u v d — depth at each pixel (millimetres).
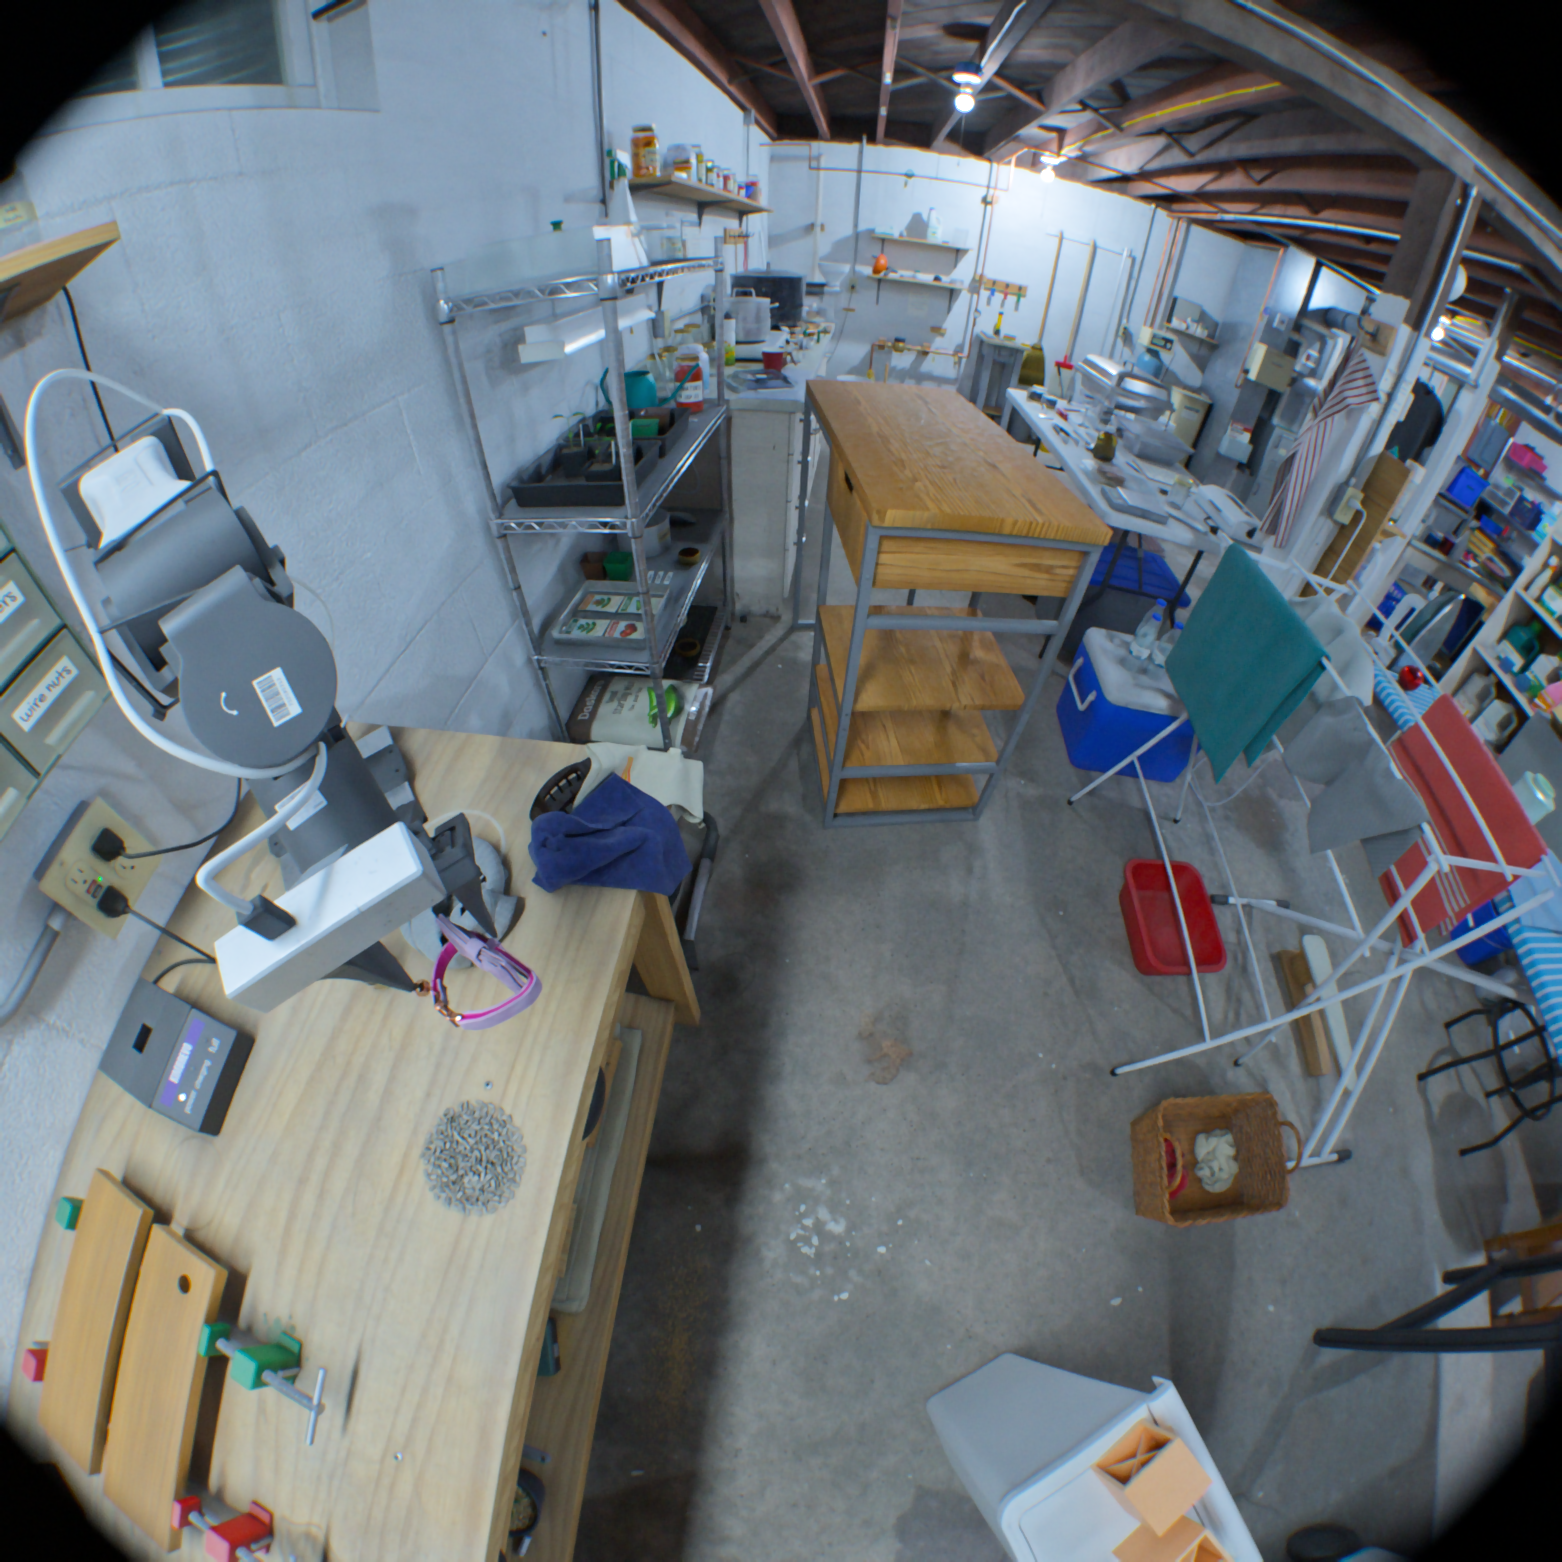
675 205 1619
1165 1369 787
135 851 414
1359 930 686
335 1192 356
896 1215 1072
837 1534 628
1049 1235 1023
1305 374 2830
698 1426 782
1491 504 3080
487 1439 254
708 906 1541
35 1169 253
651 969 1043
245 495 523
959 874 1619
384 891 170
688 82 1317
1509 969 1121
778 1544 614
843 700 1303
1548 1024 427
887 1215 1073
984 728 1629
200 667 134
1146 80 1054
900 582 1085
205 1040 375
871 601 2467
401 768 617
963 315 3693
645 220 1430
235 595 140
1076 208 2794
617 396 861
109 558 144
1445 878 688
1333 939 1451
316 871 184
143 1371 178
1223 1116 1139
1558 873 560
